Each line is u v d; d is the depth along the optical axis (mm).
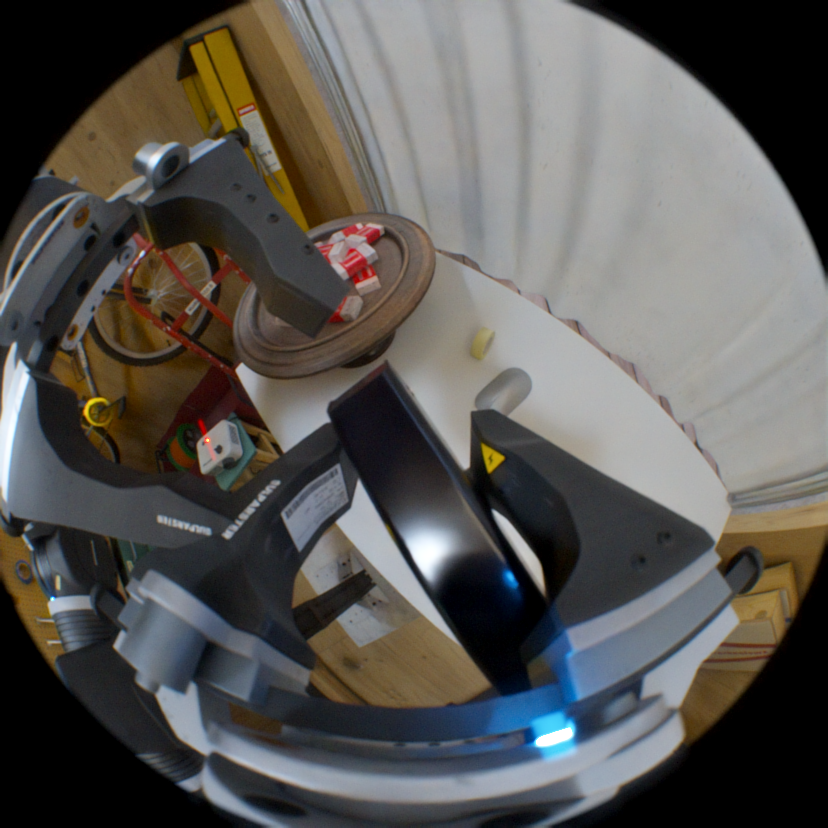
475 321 481
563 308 420
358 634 606
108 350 586
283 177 606
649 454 330
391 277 347
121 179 305
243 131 51
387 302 316
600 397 384
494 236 410
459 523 59
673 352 276
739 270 92
